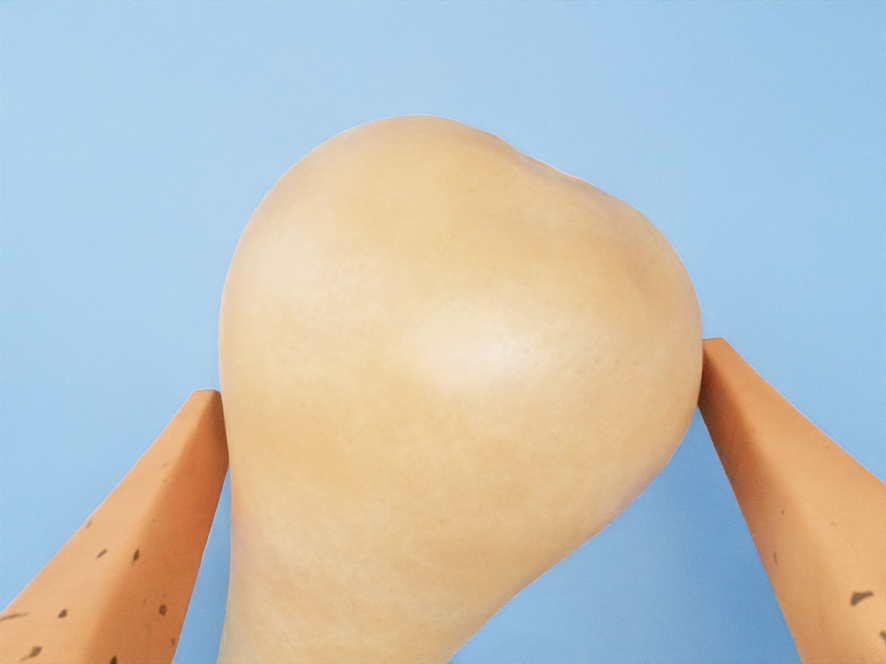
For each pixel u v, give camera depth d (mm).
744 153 133
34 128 137
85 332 137
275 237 77
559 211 77
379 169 76
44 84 137
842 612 61
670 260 83
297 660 93
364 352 69
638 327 73
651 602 133
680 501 133
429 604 84
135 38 136
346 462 73
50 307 137
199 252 136
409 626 87
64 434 137
